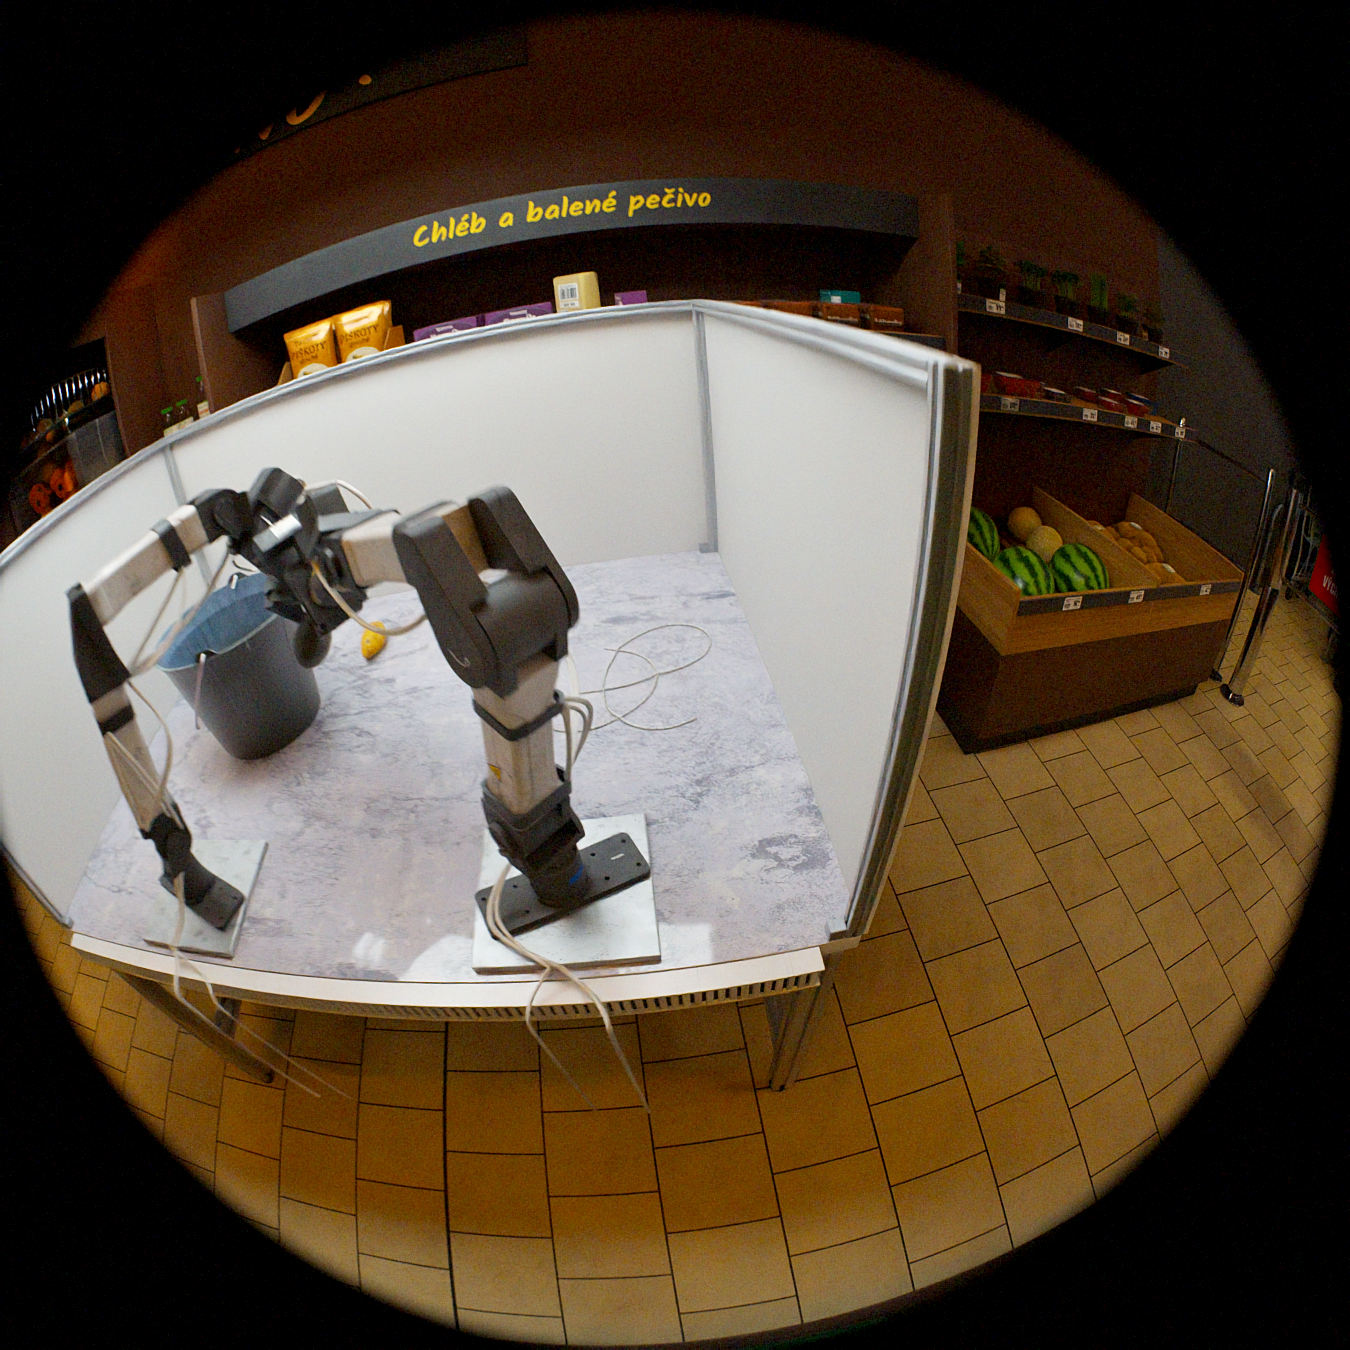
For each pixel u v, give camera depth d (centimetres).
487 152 118.4
